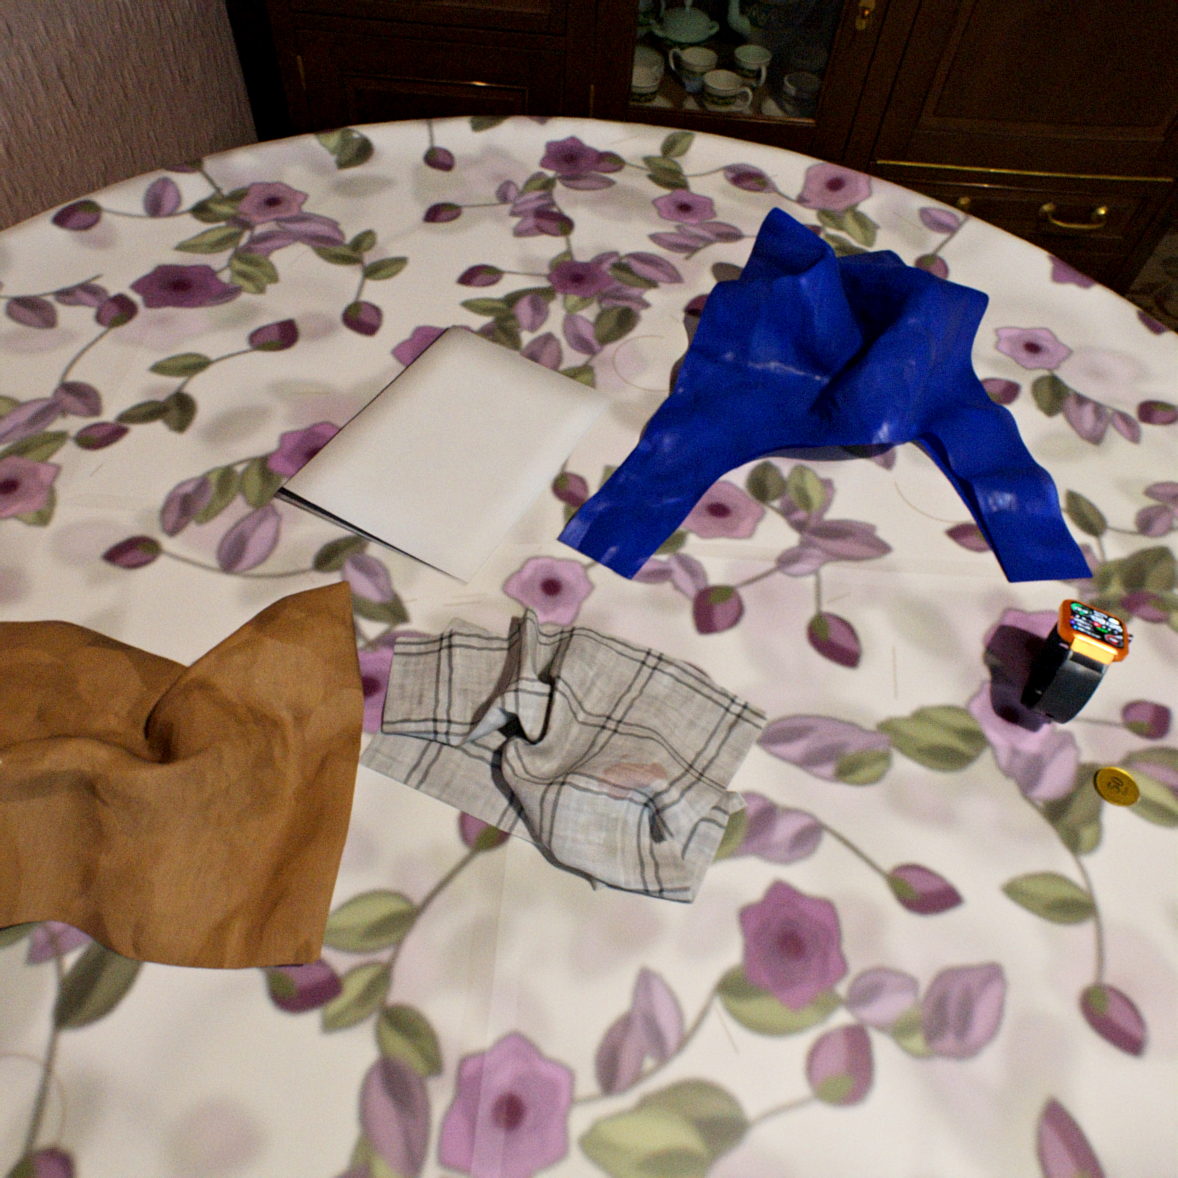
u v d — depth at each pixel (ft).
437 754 1.721
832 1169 1.371
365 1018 1.457
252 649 1.686
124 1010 1.448
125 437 2.158
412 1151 1.357
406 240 2.666
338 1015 1.458
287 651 1.705
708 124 4.648
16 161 3.274
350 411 2.248
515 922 1.554
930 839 1.678
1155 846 1.693
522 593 1.953
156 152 4.244
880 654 1.909
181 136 4.479
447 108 4.669
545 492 2.127
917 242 2.786
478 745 1.735
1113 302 2.597
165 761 1.568
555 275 2.608
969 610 1.987
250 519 2.034
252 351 2.354
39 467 2.091
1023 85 4.427
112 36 3.845
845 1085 1.436
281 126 5.822
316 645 1.728
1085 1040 1.494
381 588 1.942
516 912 1.563
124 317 2.405
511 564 1.998
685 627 1.923
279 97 5.750
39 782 1.445
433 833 1.636
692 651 1.889
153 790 1.469
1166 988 1.549
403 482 2.087
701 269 2.659
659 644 1.895
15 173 3.270
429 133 2.958
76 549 1.962
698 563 2.026
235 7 5.017
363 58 4.492
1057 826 1.706
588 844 1.572
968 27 4.241
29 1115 1.367
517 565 1.997
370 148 2.909
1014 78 4.404
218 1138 1.356
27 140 3.329
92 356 2.313
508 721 1.717
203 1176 1.330
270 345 2.372
